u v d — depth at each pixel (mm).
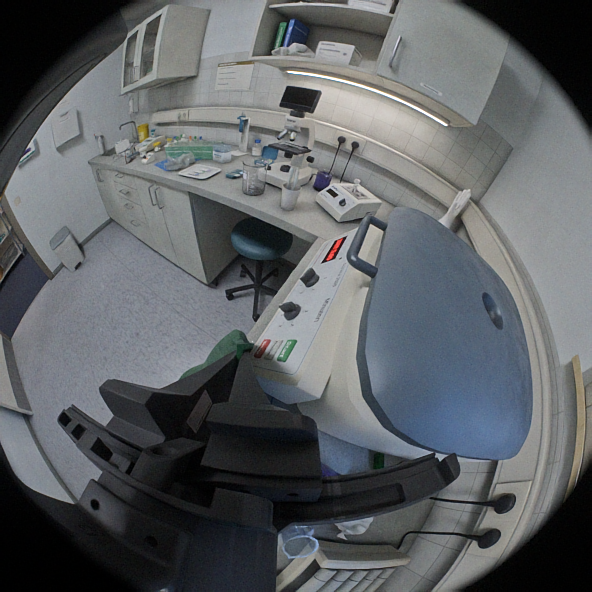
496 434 84
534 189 244
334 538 165
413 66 219
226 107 775
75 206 1003
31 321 675
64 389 631
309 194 754
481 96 167
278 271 1591
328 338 200
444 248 215
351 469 265
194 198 782
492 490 90
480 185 571
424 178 694
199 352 1156
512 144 306
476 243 537
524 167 274
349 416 149
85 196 1073
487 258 451
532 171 233
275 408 51
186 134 1050
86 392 723
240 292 1470
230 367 101
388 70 271
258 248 919
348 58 325
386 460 280
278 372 197
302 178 737
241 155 915
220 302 1388
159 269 1419
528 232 295
